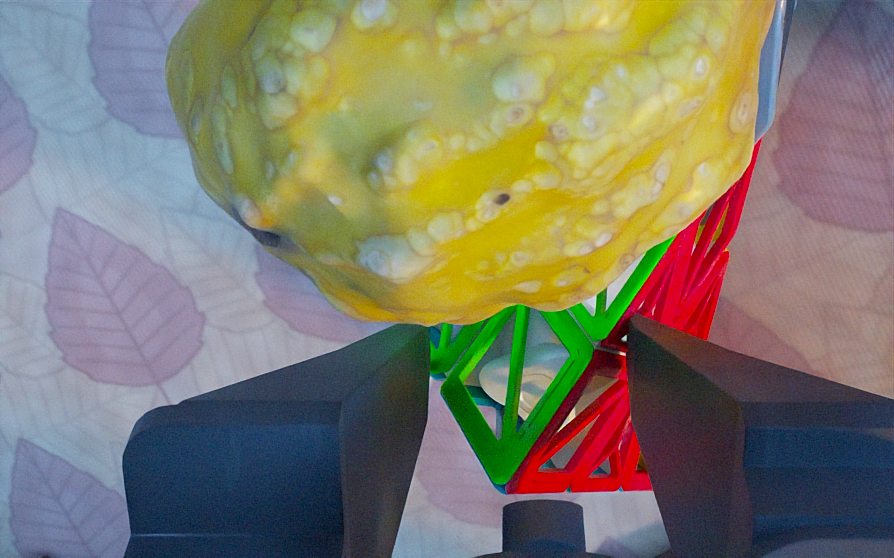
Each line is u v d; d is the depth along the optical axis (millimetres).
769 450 201
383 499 239
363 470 223
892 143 294
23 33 331
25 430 385
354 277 189
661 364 247
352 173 174
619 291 275
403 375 248
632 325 269
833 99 292
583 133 168
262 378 222
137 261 352
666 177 181
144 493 207
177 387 366
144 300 357
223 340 356
